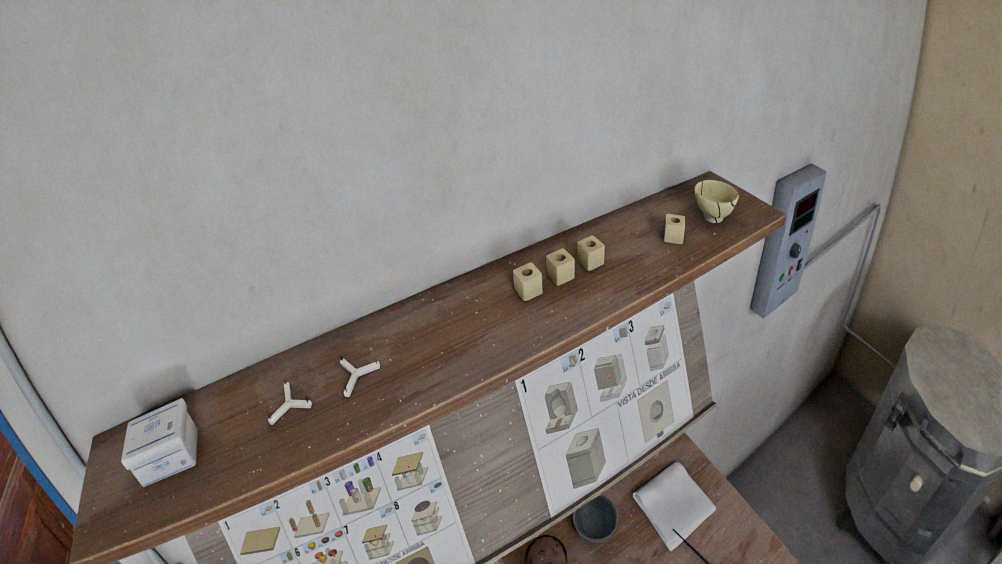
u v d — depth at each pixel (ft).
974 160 4.315
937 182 4.997
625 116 2.544
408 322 2.184
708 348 4.242
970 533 4.571
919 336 4.454
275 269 1.928
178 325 1.779
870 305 6.666
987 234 4.341
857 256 5.891
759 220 2.576
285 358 2.059
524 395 2.822
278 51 1.574
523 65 2.114
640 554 3.423
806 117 3.557
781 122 3.374
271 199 1.798
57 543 4.981
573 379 2.952
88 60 1.187
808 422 7.007
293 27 1.564
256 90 1.591
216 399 1.878
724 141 3.084
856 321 7.016
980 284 4.584
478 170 2.239
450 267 2.396
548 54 2.150
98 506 1.409
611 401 3.074
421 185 2.124
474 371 1.911
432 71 1.919
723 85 2.843
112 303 1.572
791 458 6.569
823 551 5.308
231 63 1.499
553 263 2.256
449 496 2.653
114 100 1.303
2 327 1.275
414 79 1.896
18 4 0.926
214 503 1.471
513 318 2.138
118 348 1.652
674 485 3.799
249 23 1.474
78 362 1.557
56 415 1.557
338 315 2.185
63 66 1.134
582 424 2.991
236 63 1.509
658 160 2.823
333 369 1.983
